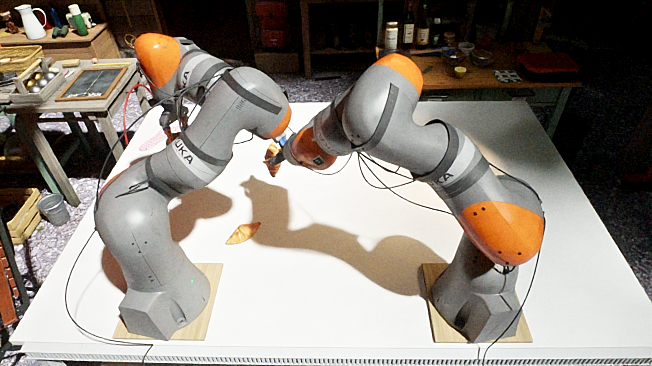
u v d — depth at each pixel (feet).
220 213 5.183
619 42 14.119
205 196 5.420
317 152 3.827
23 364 6.298
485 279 3.548
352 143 2.948
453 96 7.197
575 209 5.058
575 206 5.095
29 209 8.741
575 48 13.831
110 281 4.465
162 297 3.757
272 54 12.603
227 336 3.961
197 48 3.984
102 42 12.576
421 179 3.055
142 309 3.596
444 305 3.955
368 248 4.708
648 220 8.087
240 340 3.928
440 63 7.512
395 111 2.703
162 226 3.343
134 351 3.879
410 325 3.993
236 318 4.101
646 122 8.320
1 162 8.868
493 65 7.406
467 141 2.978
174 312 3.938
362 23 12.281
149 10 12.725
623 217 8.156
